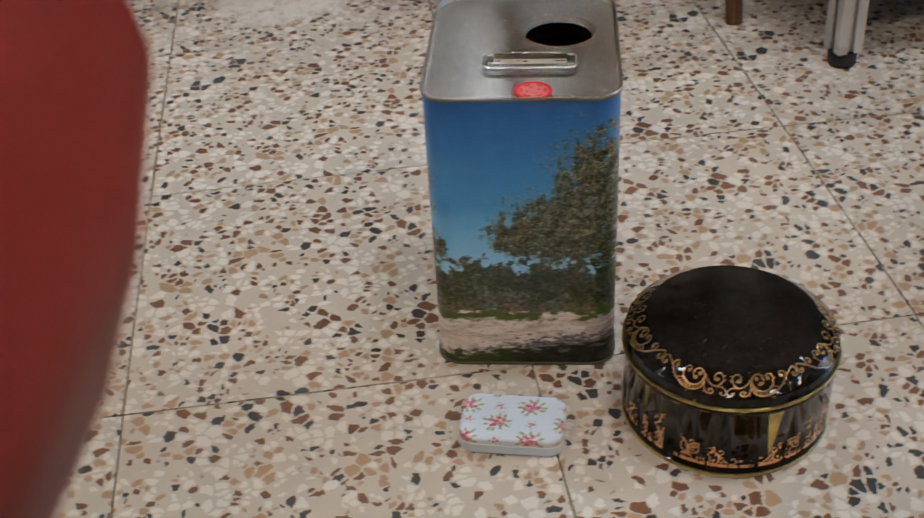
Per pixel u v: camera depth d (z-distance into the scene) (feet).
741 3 5.909
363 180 4.940
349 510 3.490
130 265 0.394
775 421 3.413
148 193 4.936
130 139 0.419
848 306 4.139
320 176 4.982
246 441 3.738
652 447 3.617
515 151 3.517
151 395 3.930
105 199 0.378
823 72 5.525
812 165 4.882
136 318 4.265
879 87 5.390
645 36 5.898
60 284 0.341
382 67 5.751
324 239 4.611
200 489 3.579
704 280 3.721
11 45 0.354
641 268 4.372
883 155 4.922
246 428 3.786
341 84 5.630
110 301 0.373
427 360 4.014
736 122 5.186
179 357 4.081
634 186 4.812
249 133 5.298
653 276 4.330
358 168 5.018
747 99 5.346
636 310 3.654
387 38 6.005
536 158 3.526
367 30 6.092
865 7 5.377
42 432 0.318
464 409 3.719
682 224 4.584
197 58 5.929
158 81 5.751
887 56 5.633
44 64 0.366
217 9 6.399
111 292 0.373
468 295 3.830
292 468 3.636
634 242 4.504
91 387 0.379
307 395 3.899
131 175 0.405
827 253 4.392
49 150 0.354
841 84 5.425
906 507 3.390
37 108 0.354
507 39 3.755
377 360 4.025
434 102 3.451
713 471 3.526
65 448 0.355
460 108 3.447
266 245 4.596
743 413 3.375
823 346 3.465
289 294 4.340
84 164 0.371
